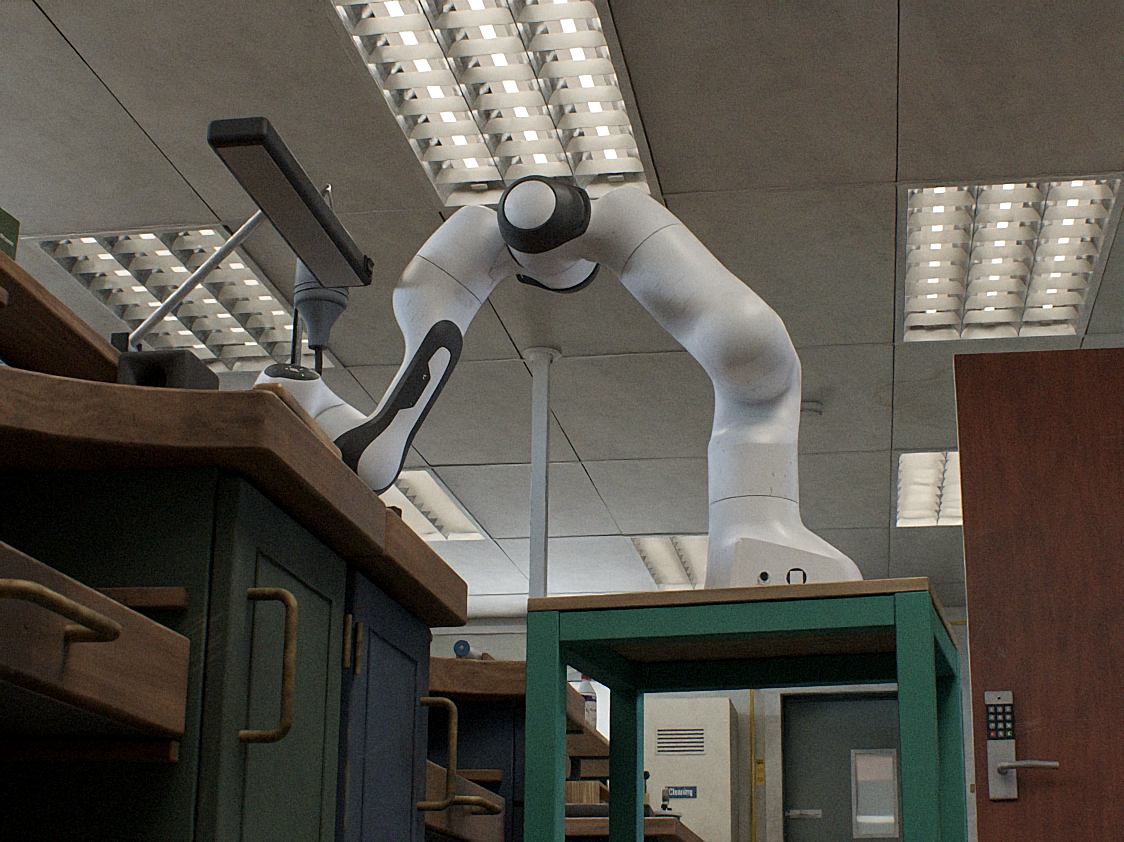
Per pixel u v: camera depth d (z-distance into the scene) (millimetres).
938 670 2156
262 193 2134
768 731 9469
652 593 1973
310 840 1351
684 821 8860
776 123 4206
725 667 2284
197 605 1208
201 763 1176
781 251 4943
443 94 4276
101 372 2135
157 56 3917
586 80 4121
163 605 1198
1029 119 4160
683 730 8996
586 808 3545
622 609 1981
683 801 8891
